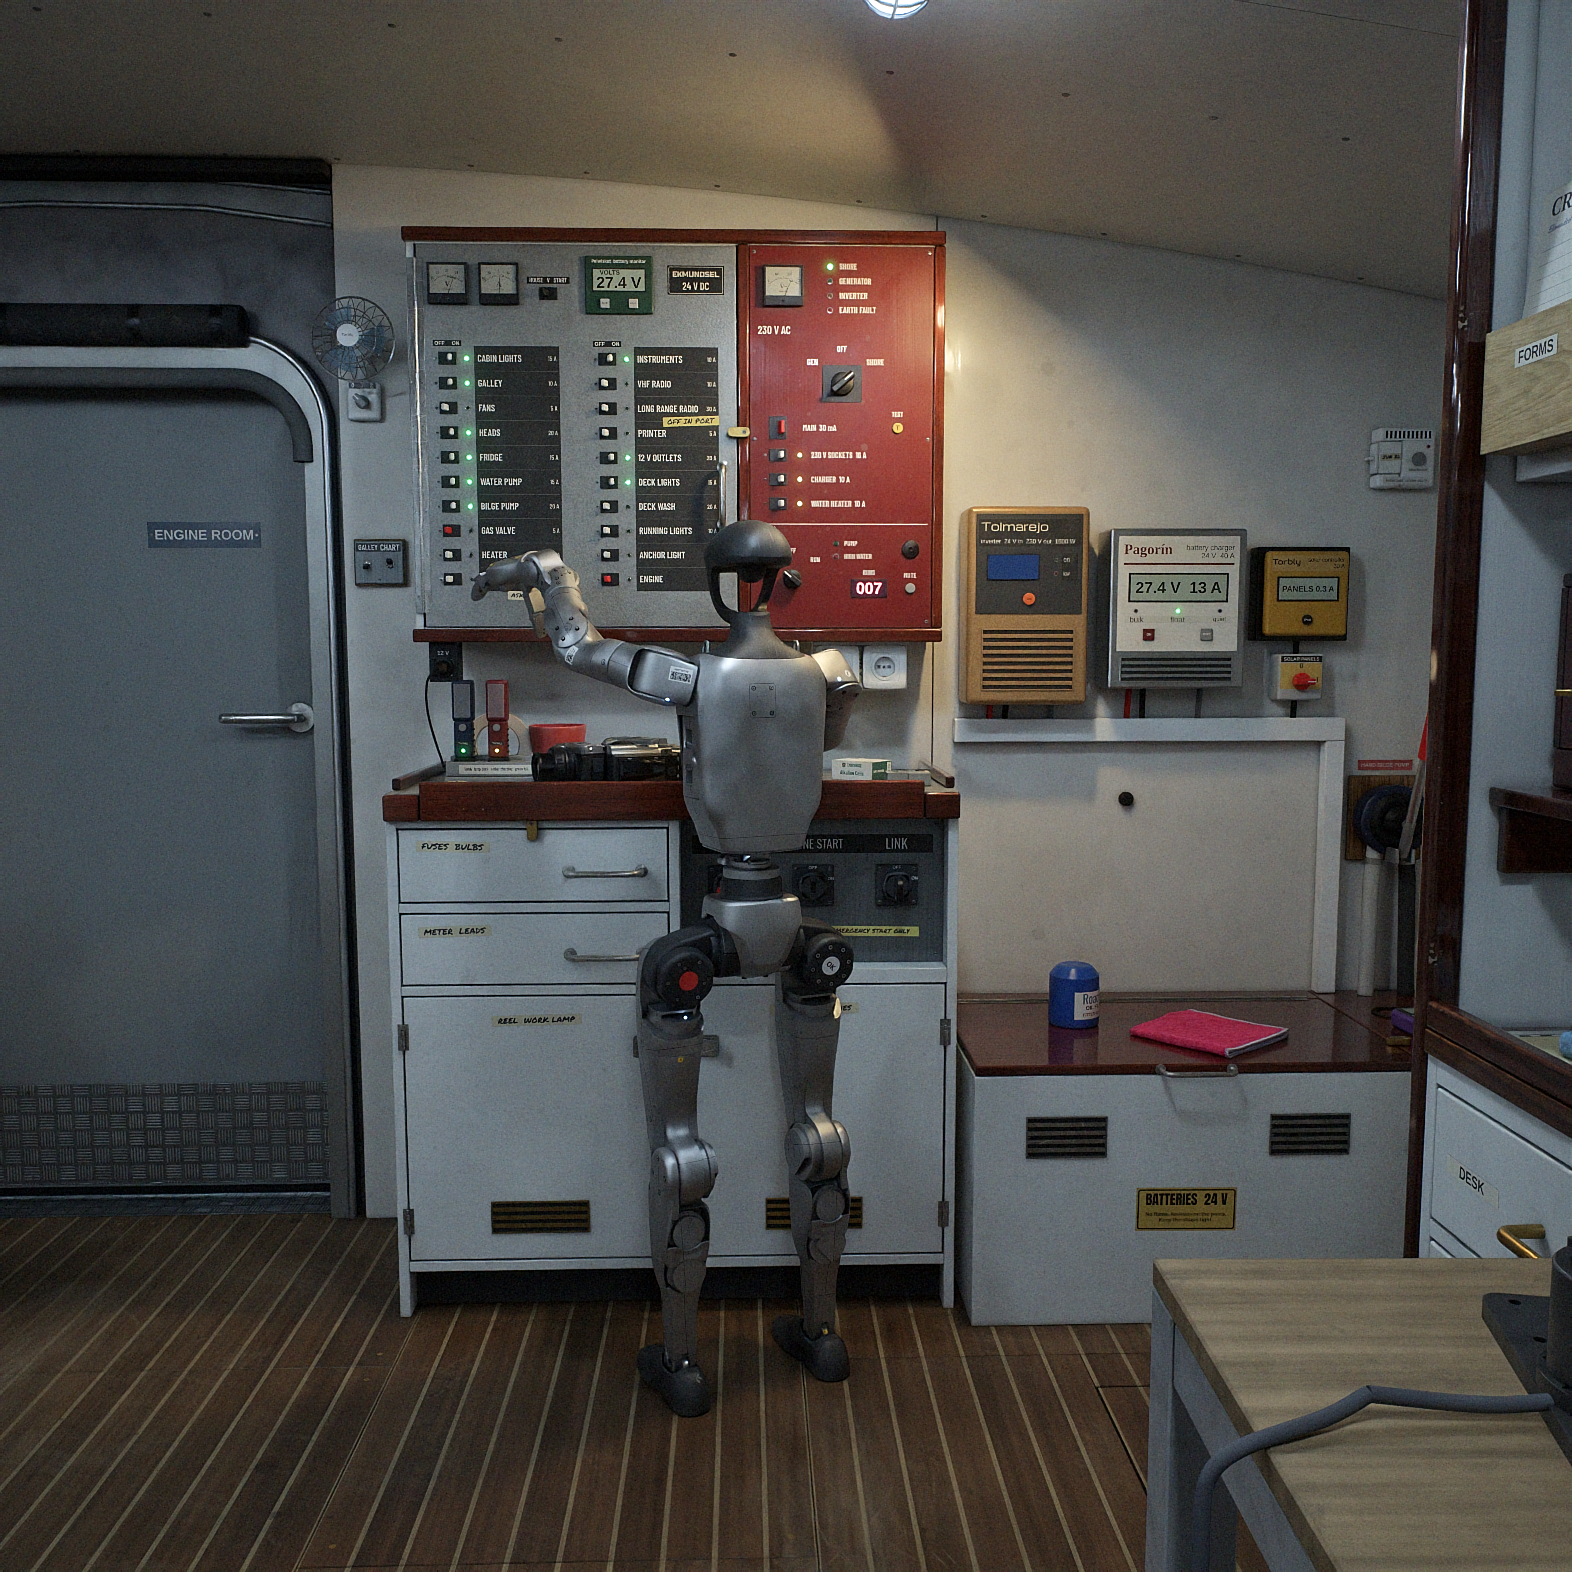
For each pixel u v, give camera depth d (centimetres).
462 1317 243.7
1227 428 275.6
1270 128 209.4
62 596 281.6
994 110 216.0
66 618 282.0
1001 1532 184.4
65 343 265.3
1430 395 276.3
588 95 225.2
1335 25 176.1
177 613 282.7
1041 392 273.7
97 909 288.2
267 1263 265.2
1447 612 123.8
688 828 241.6
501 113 235.5
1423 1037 128.0
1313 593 272.5
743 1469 198.6
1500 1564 53.0
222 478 280.3
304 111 238.8
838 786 235.0
